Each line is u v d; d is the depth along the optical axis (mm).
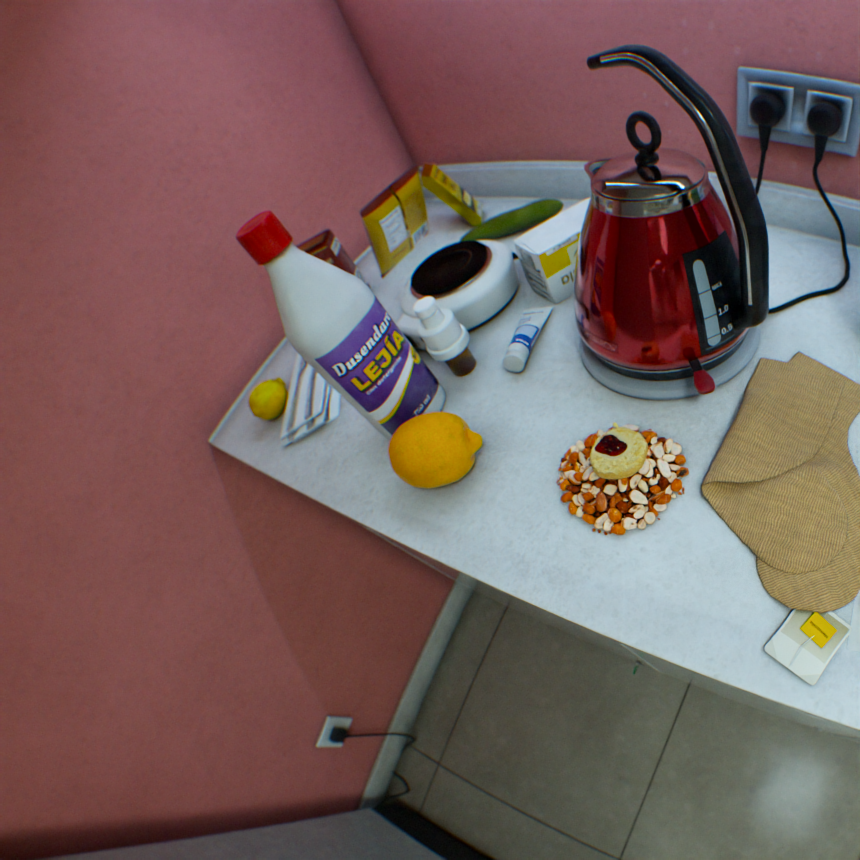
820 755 1133
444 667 1224
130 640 403
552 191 594
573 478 412
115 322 291
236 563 568
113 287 274
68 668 316
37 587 271
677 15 330
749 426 413
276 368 511
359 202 542
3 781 229
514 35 372
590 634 791
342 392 349
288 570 679
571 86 435
